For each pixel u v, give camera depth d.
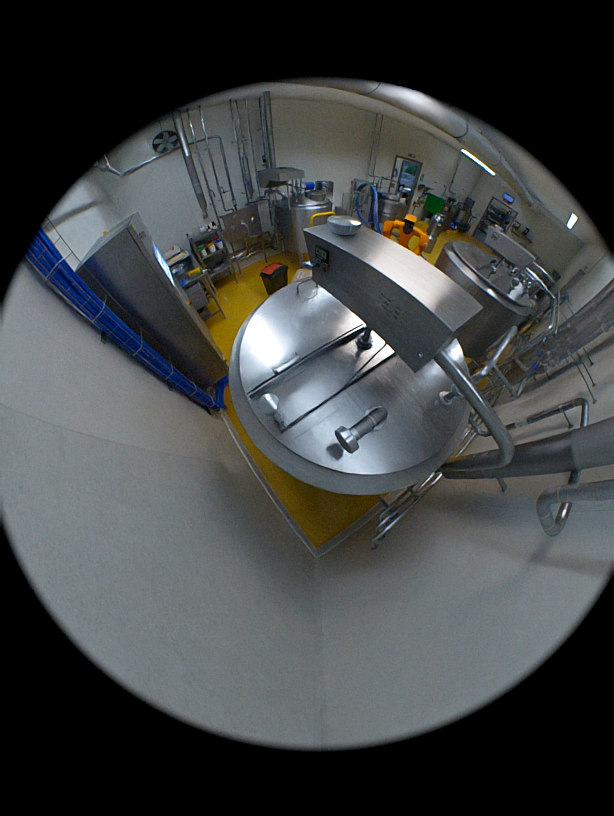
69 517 0.169
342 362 0.728
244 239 2.566
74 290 0.309
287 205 1.826
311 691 0.257
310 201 1.784
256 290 2.935
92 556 0.173
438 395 0.696
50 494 0.144
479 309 0.338
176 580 0.348
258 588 0.638
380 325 0.486
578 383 0.561
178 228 1.764
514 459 0.552
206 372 1.559
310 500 1.986
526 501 0.519
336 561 1.366
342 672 0.339
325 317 0.797
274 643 0.409
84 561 0.146
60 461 0.205
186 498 0.674
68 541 0.136
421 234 1.407
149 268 0.606
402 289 0.346
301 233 2.198
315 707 0.184
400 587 0.683
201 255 2.162
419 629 0.392
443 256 1.320
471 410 2.197
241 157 1.230
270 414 0.541
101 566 0.179
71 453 0.249
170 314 0.914
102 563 0.186
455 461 0.654
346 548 1.495
